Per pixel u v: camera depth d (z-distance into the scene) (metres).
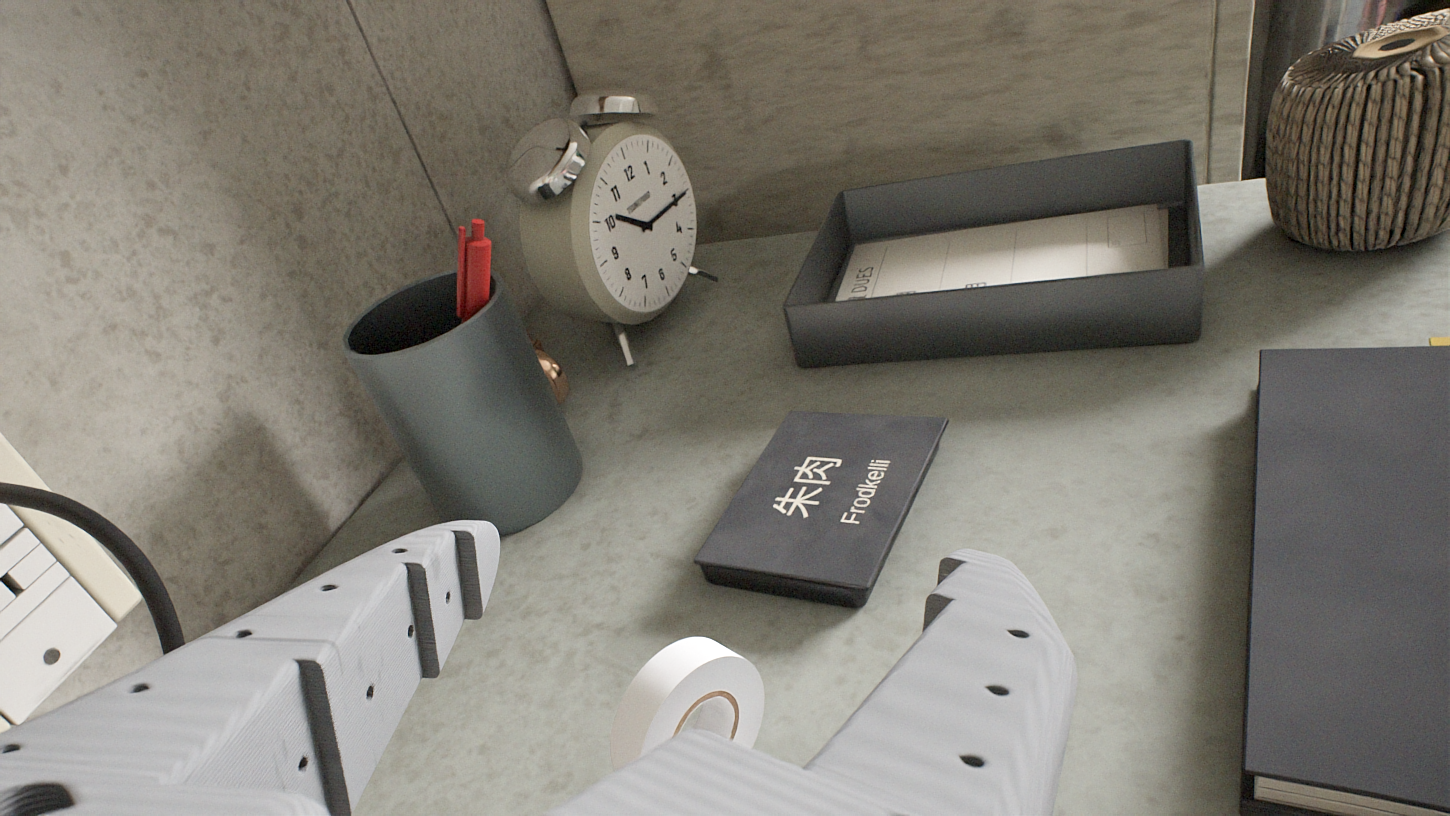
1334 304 0.379
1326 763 0.226
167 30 0.401
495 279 0.404
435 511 0.465
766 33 0.585
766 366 0.475
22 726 0.070
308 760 0.081
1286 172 0.395
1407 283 0.375
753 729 0.293
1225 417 0.349
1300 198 0.394
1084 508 0.336
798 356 0.458
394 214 0.520
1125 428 0.361
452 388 0.384
